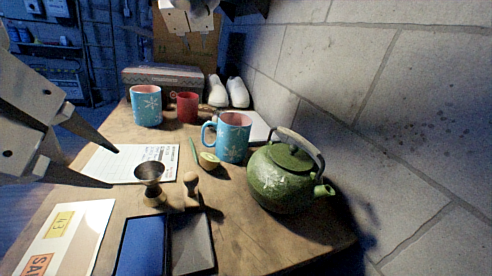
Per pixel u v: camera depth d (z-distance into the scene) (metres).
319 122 0.466
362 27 0.339
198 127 0.632
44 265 0.208
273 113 0.705
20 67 0.156
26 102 0.154
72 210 0.282
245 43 1.002
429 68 0.240
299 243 0.318
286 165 0.330
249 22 0.938
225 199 0.379
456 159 0.214
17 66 0.154
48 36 1.906
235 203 0.375
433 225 0.235
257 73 0.848
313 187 0.325
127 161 0.410
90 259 0.228
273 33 0.691
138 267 0.226
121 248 0.249
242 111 0.789
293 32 0.564
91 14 1.951
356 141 0.362
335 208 0.414
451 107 0.218
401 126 0.280
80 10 1.813
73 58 2.112
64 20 1.874
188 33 0.881
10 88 0.143
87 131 0.221
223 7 1.156
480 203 0.191
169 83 0.725
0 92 0.135
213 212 0.345
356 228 0.358
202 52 0.965
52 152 0.523
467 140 0.204
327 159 0.441
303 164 0.342
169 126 0.601
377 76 0.316
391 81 0.293
